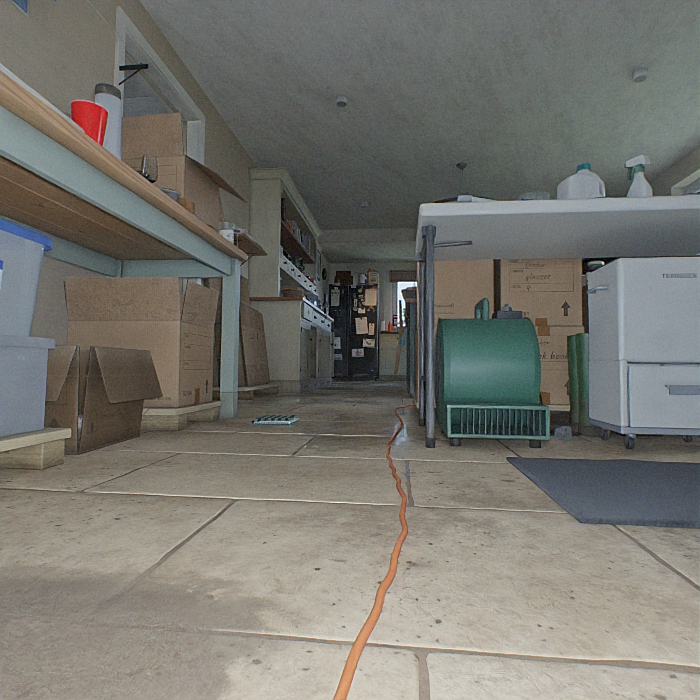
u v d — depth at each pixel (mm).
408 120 3766
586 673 362
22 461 1050
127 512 750
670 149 4215
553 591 496
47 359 1210
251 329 3727
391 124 3830
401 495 841
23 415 1048
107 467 1080
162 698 330
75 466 1087
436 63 3060
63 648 387
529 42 2855
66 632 411
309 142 4149
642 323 1374
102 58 2243
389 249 8199
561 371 1925
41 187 1329
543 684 349
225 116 3732
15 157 944
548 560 576
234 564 556
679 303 1365
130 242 1911
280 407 2748
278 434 1638
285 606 459
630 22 2683
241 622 430
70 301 1776
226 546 611
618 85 3277
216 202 2146
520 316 1619
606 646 398
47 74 1895
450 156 4396
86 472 1027
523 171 4712
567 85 3282
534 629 423
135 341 1751
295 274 5062
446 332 1538
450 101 3493
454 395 1497
